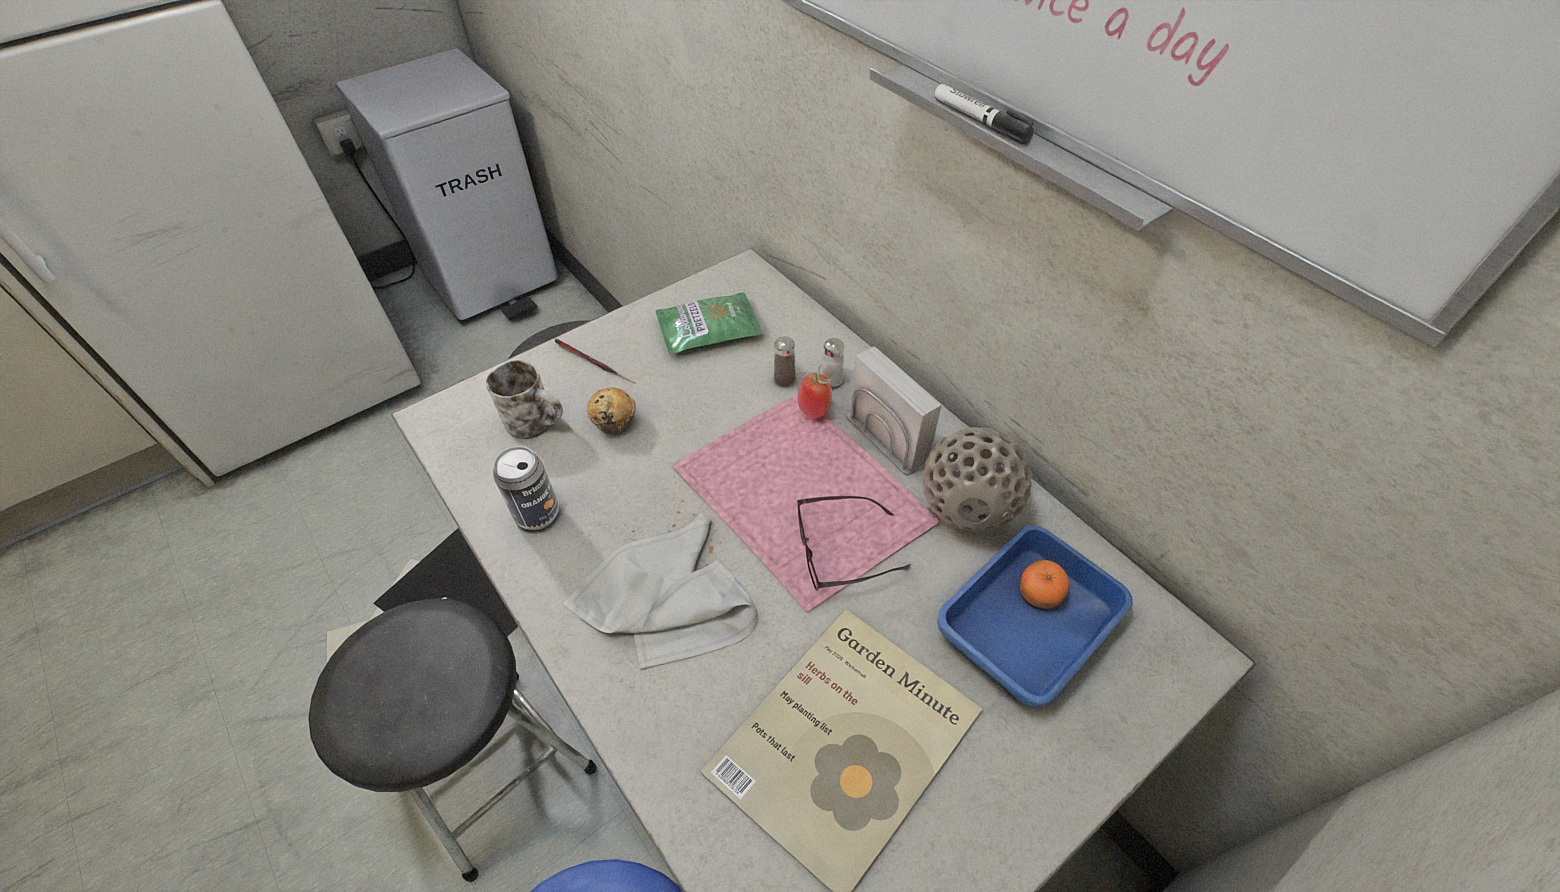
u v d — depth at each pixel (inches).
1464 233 22.95
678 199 66.43
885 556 41.53
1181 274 31.75
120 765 62.95
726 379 49.94
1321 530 32.29
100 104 55.37
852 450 46.10
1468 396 25.41
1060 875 58.24
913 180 41.90
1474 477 26.47
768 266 57.27
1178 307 32.63
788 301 54.78
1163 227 31.36
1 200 55.28
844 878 31.69
